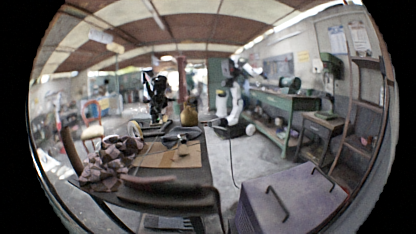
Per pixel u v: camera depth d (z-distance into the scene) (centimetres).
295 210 24.3
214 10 194.5
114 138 45.2
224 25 271.5
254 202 32.2
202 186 28.1
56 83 179.2
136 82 731.8
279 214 25.0
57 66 138.5
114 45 228.4
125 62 555.3
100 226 37.0
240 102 231.8
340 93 98.7
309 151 127.5
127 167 35.7
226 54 637.2
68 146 19.6
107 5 91.8
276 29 246.4
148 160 43.2
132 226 55.5
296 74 188.8
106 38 163.6
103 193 21.7
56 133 180.4
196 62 964.0
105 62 413.1
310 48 137.8
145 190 26.6
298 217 21.2
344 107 93.6
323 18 83.7
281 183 38.2
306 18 118.8
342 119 89.8
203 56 716.1
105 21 136.0
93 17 99.4
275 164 143.1
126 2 110.6
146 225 48.7
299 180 37.0
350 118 83.5
